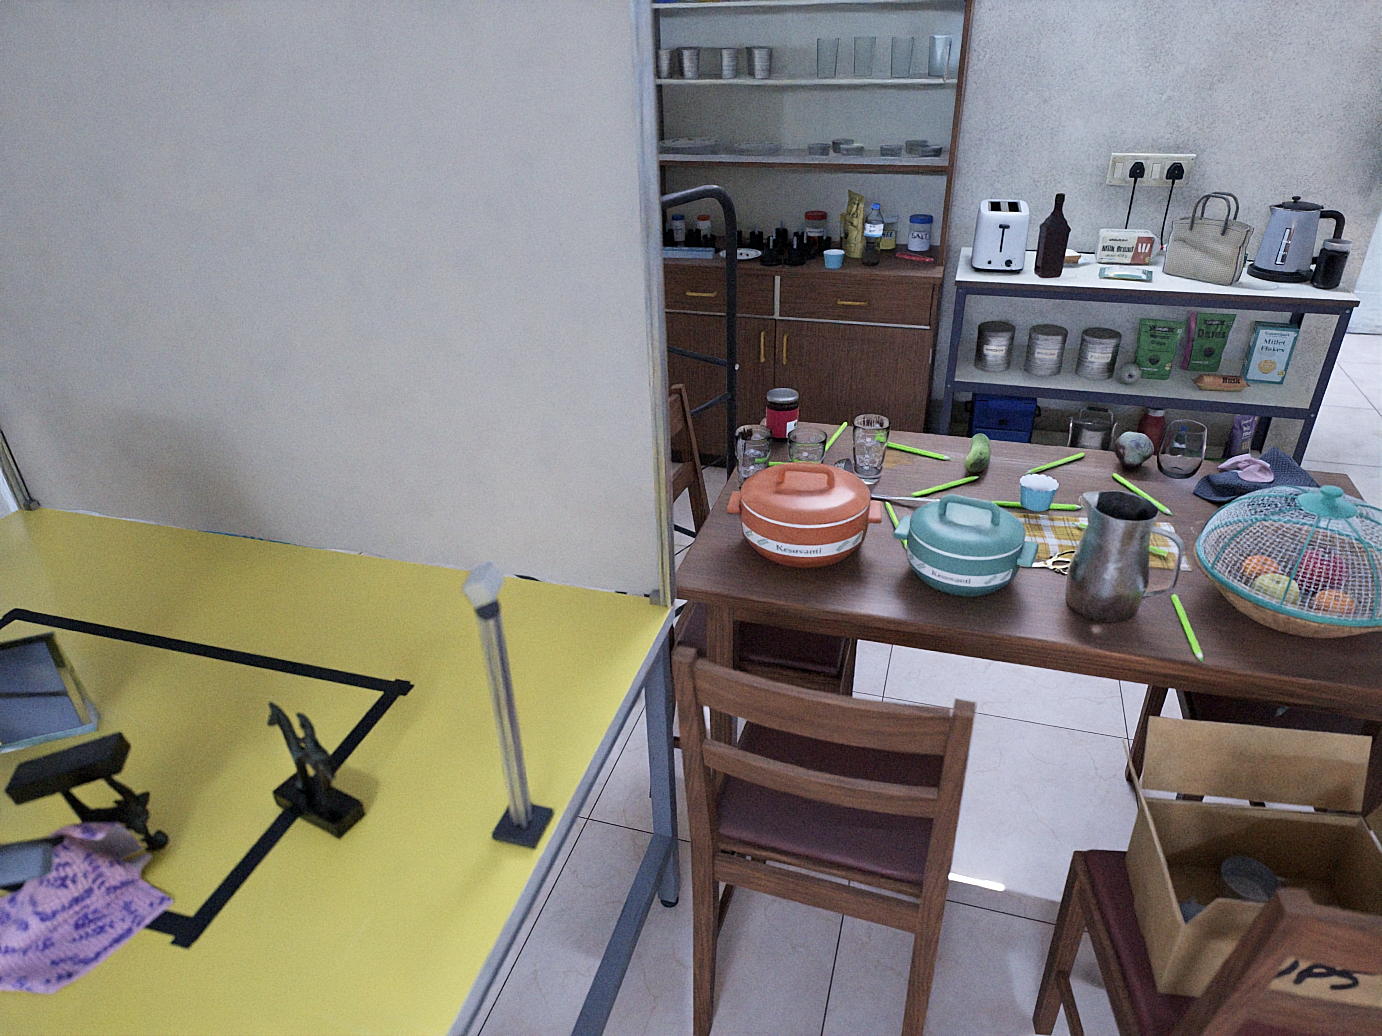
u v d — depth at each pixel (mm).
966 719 1126
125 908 1086
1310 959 924
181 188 1486
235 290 1550
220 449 1747
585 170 1282
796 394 2096
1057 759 2279
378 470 1653
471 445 1570
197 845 1168
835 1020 1723
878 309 3169
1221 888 1344
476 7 1220
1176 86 2971
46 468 1912
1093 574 1481
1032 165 3202
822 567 1680
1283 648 1442
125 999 990
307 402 1629
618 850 2078
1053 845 2054
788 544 1628
